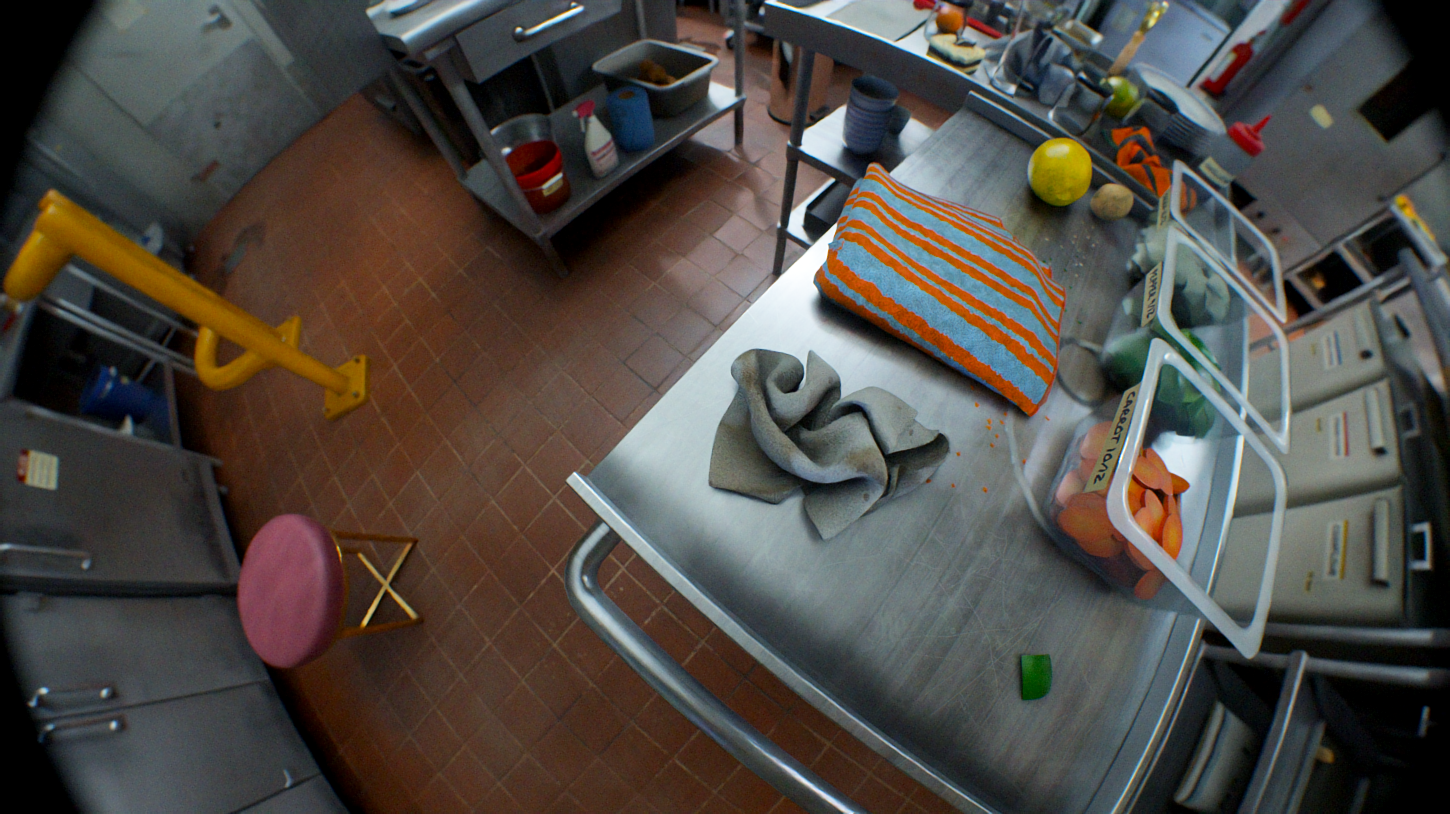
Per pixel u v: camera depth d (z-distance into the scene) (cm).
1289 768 37.4
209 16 100.7
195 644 60.2
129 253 43.0
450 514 109.5
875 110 72.3
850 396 24.9
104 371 76.3
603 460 27.7
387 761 82.8
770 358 29.7
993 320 28.0
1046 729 21.0
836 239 32.1
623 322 131.4
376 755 82.9
